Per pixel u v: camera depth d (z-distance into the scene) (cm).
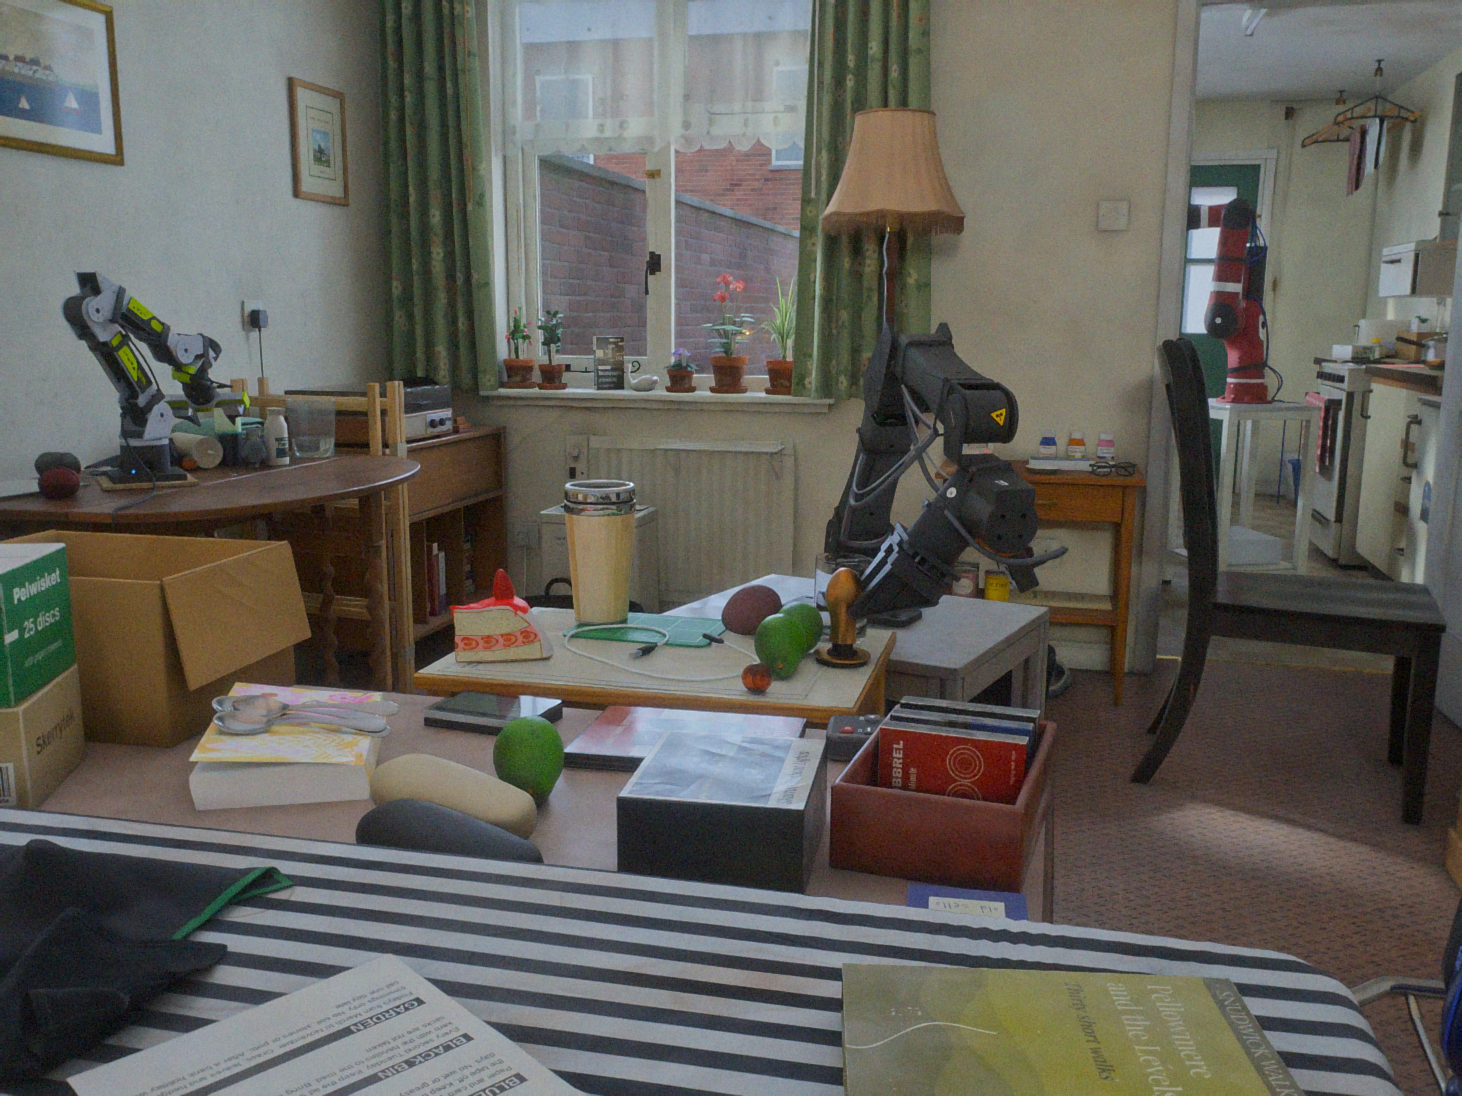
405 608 347.2
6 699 95.5
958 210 345.4
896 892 85.1
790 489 410.3
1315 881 252.8
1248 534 507.6
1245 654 422.6
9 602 95.3
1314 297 782.6
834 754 109.8
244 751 100.4
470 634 139.1
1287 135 765.8
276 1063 53.5
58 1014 54.2
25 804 96.9
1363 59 646.3
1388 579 525.4
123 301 255.5
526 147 419.5
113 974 61.9
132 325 266.8
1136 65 371.5
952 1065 51.4
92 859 68.0
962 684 155.9
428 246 423.5
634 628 154.6
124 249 307.8
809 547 420.9
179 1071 53.0
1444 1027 57.6
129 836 79.2
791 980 62.9
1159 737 301.4
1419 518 433.6
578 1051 56.7
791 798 84.5
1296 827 279.6
